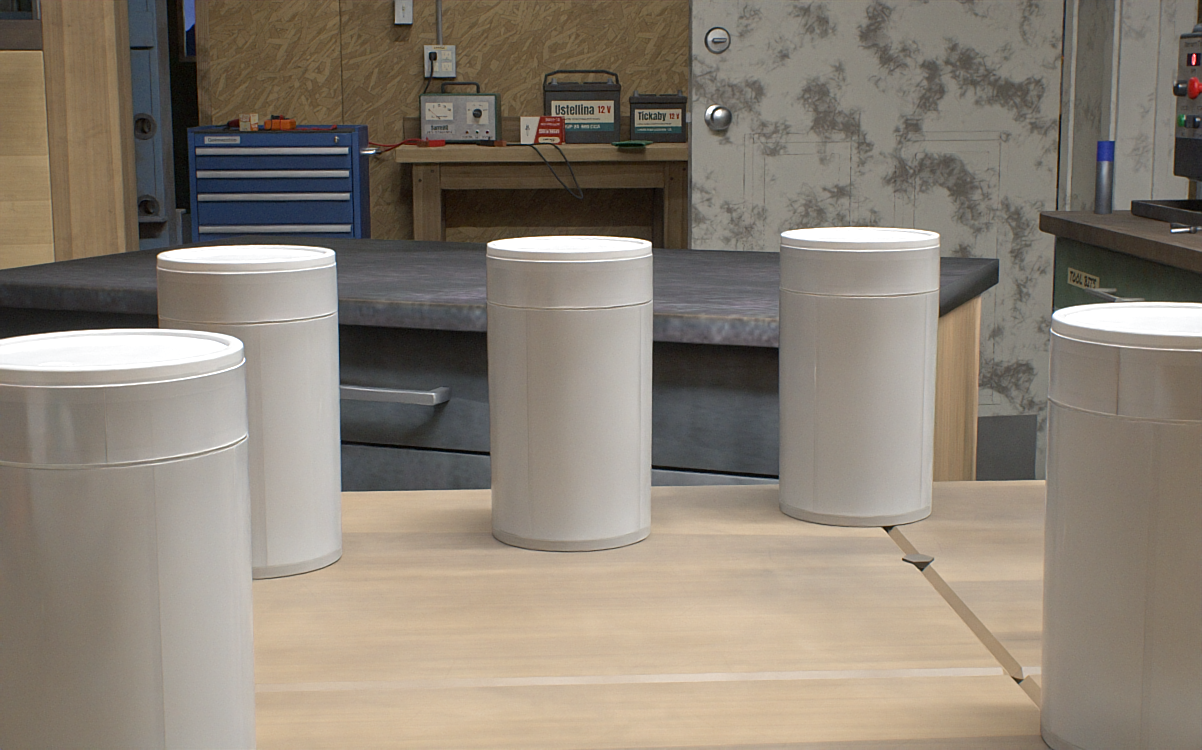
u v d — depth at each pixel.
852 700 0.345
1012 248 4.416
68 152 2.273
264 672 0.363
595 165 5.770
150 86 2.619
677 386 1.630
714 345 1.610
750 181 4.280
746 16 4.221
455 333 1.708
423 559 0.449
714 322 1.570
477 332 1.699
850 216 4.333
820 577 0.431
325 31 6.150
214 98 6.163
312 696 0.349
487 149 5.689
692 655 0.373
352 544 0.464
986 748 0.321
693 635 0.386
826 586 0.424
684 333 1.582
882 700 0.345
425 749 0.321
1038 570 0.437
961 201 4.373
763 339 1.555
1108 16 4.023
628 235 6.319
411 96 6.201
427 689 0.353
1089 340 0.302
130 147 2.337
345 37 6.157
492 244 0.461
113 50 2.257
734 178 4.276
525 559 0.449
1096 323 0.311
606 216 6.304
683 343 1.622
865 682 0.356
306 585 0.426
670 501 0.510
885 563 0.444
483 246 2.235
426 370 1.725
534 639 0.384
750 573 0.435
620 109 6.249
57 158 2.274
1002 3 4.317
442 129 5.995
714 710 0.340
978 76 4.335
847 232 0.504
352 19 6.149
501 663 0.368
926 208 4.361
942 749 0.320
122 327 1.852
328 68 6.170
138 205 2.643
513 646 0.379
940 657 0.371
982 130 4.357
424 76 6.144
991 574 0.434
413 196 5.750
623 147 5.649
